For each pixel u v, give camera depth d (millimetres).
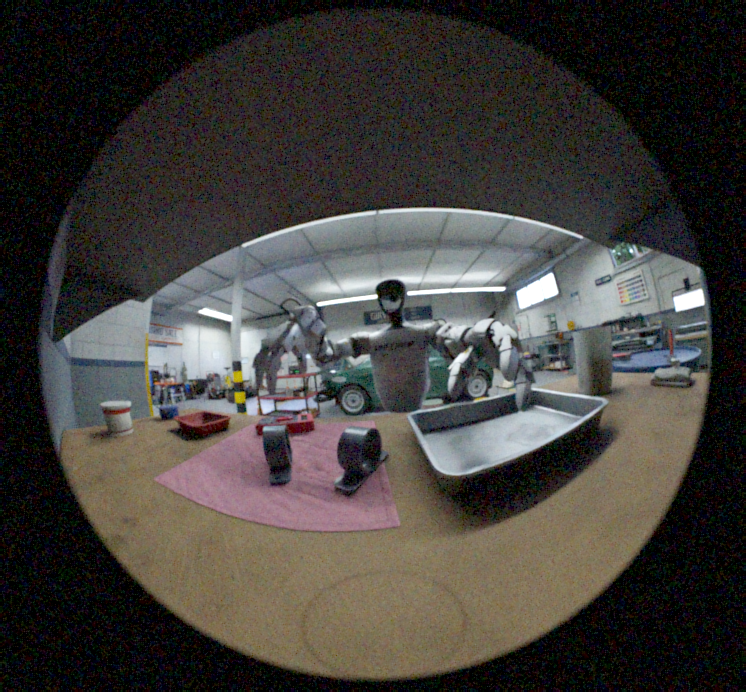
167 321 4657
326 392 3804
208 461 189
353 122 106
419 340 615
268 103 59
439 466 147
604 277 2135
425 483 173
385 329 678
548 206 192
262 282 5212
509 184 176
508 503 104
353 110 91
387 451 268
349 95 72
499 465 124
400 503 145
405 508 136
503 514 94
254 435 330
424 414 333
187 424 265
